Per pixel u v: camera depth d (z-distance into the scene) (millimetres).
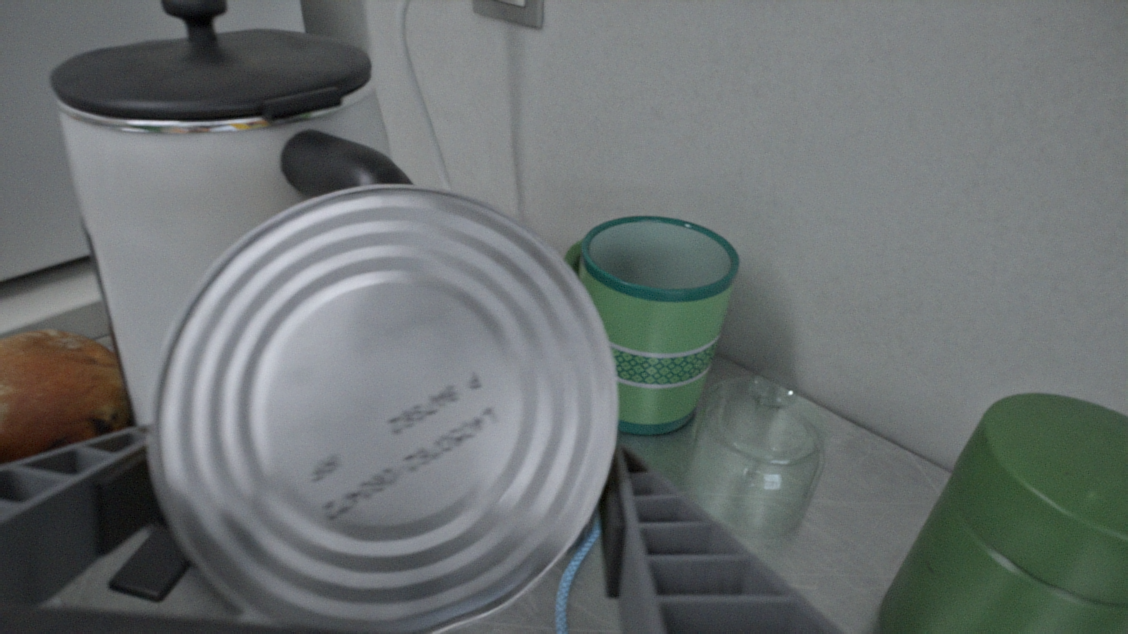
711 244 400
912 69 332
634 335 363
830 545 349
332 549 104
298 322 112
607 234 407
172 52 256
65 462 107
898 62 335
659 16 415
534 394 111
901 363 396
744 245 438
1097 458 234
